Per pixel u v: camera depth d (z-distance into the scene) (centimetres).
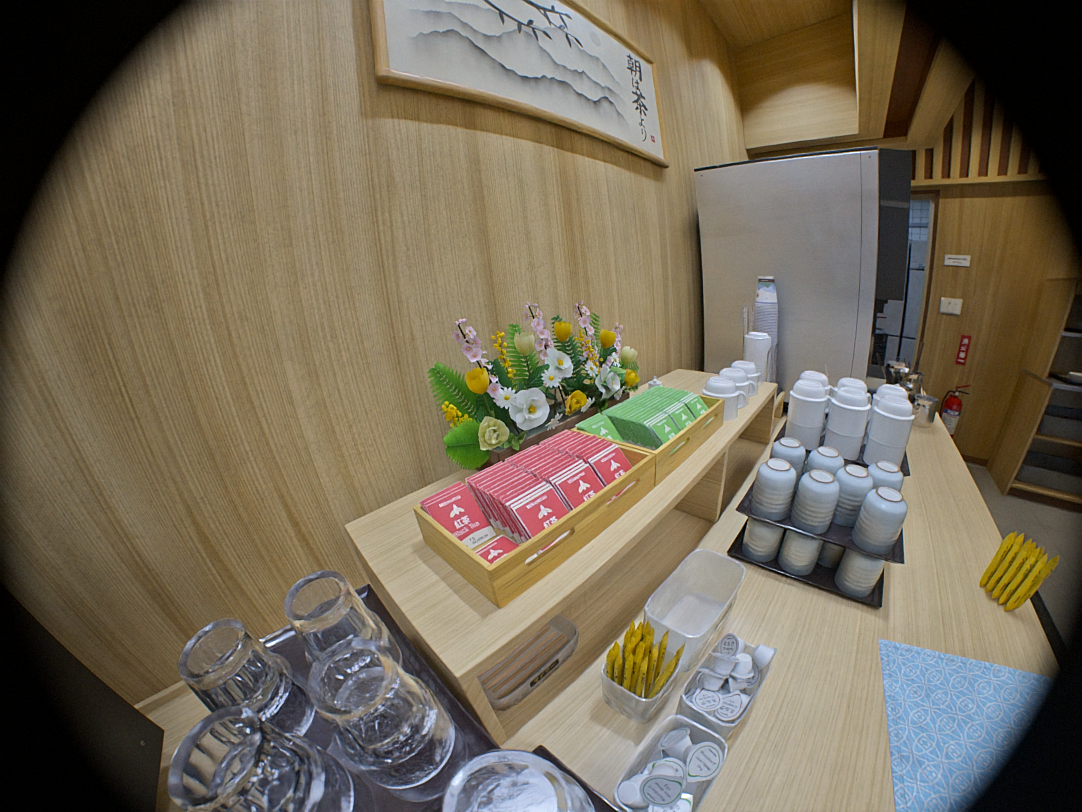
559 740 34.9
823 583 48.6
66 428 24.5
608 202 84.1
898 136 108.3
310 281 44.0
